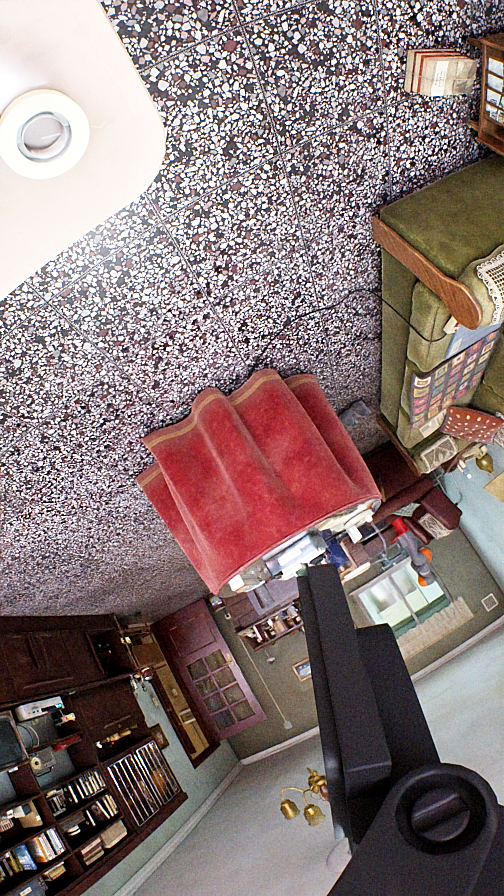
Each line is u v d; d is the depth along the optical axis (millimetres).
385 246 1351
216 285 1366
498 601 5067
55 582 2849
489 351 1907
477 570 5300
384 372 2318
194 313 1428
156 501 2076
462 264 1120
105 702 3497
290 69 809
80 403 1515
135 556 3177
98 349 1346
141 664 4162
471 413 2305
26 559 2329
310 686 5461
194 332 1509
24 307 1066
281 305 1609
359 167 1177
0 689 2401
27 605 2975
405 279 1440
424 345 1567
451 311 1227
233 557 1622
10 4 126
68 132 203
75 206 257
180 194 1015
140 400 1681
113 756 3093
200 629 5884
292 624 5818
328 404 1993
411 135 1127
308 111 937
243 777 4641
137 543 2967
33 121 193
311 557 1679
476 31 805
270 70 795
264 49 739
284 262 1416
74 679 3152
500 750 2092
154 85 729
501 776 1797
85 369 1389
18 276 279
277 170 1076
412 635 5242
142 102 215
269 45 733
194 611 5996
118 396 1593
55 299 1101
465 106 1075
